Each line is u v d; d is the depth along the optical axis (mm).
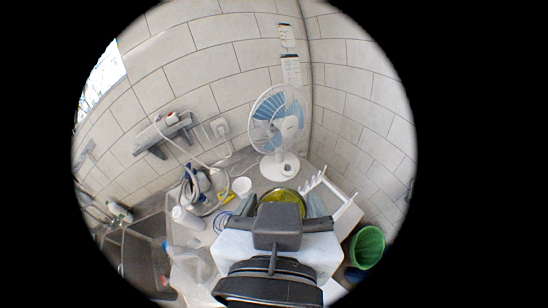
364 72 267
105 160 329
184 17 204
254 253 60
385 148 315
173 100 392
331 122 636
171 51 276
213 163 644
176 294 283
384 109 257
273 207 81
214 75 406
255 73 464
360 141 471
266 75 488
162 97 363
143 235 578
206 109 474
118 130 320
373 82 251
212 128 490
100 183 345
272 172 542
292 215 67
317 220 80
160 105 375
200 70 371
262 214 75
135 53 205
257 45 384
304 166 541
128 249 371
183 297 185
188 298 186
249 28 322
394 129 236
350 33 190
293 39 403
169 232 432
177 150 514
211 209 474
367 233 443
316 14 241
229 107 513
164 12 149
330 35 287
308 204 147
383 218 343
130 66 224
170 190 561
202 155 590
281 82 538
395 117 211
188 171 438
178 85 368
